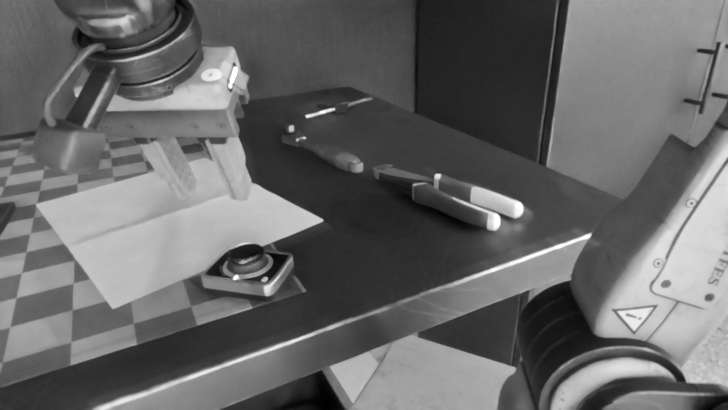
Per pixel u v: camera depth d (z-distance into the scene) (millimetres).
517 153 951
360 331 386
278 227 511
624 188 1031
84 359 343
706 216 204
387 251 464
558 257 469
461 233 491
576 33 806
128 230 513
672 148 220
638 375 225
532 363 257
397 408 493
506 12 895
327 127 835
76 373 334
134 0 205
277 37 1032
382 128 820
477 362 546
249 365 348
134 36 217
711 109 1070
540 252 455
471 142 741
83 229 520
